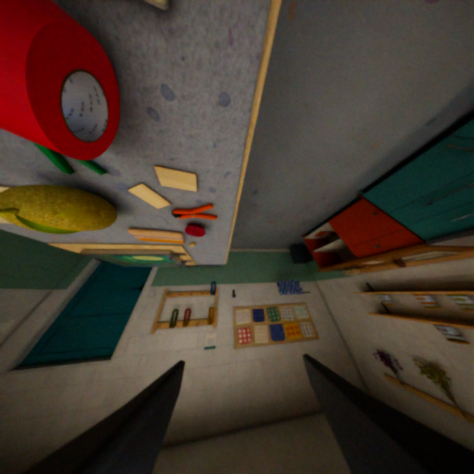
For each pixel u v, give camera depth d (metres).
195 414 1.250
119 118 0.179
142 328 1.635
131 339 1.551
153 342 1.560
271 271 2.475
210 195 0.327
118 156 0.228
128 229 0.448
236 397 1.357
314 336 1.824
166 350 1.528
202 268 2.318
